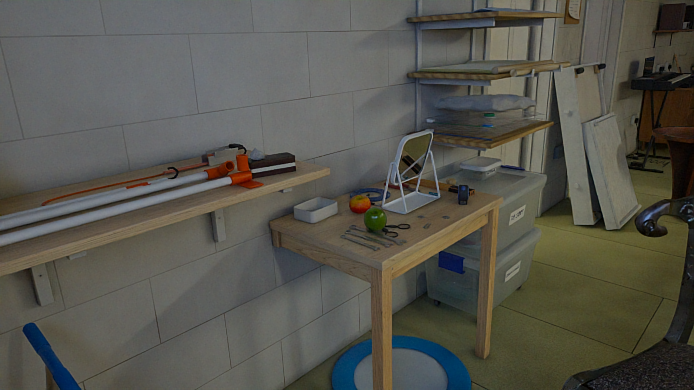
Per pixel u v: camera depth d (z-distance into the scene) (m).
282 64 1.598
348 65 1.826
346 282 2.064
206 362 1.598
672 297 2.443
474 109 2.085
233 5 1.426
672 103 5.063
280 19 1.558
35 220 0.911
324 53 1.726
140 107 1.281
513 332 2.204
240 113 1.514
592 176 3.275
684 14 5.008
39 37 1.086
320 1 1.667
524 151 3.513
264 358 1.791
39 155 1.130
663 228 1.322
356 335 2.190
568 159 3.327
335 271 1.997
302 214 1.647
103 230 0.874
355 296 2.129
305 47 1.656
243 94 1.509
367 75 1.915
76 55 1.147
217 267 1.559
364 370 1.985
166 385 1.502
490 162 2.391
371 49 1.904
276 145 1.644
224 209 1.537
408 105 2.152
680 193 3.480
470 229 1.753
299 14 1.611
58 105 1.139
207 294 1.550
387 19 1.940
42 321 1.202
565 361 1.997
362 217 1.677
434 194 1.863
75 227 0.893
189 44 1.348
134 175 1.243
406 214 1.690
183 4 1.314
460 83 2.014
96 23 1.166
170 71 1.323
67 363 1.267
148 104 1.295
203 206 0.998
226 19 1.417
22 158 1.106
